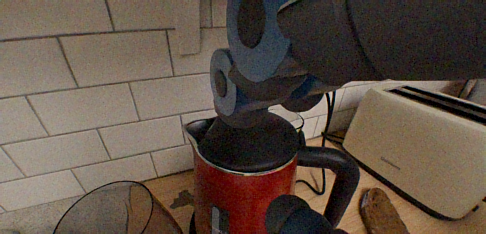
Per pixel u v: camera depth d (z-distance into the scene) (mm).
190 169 452
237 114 60
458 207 285
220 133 188
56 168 325
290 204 78
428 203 317
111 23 253
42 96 264
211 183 174
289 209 77
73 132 306
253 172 154
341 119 560
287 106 78
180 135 385
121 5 247
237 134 184
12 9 207
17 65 235
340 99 511
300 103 73
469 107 319
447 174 285
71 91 275
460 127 263
